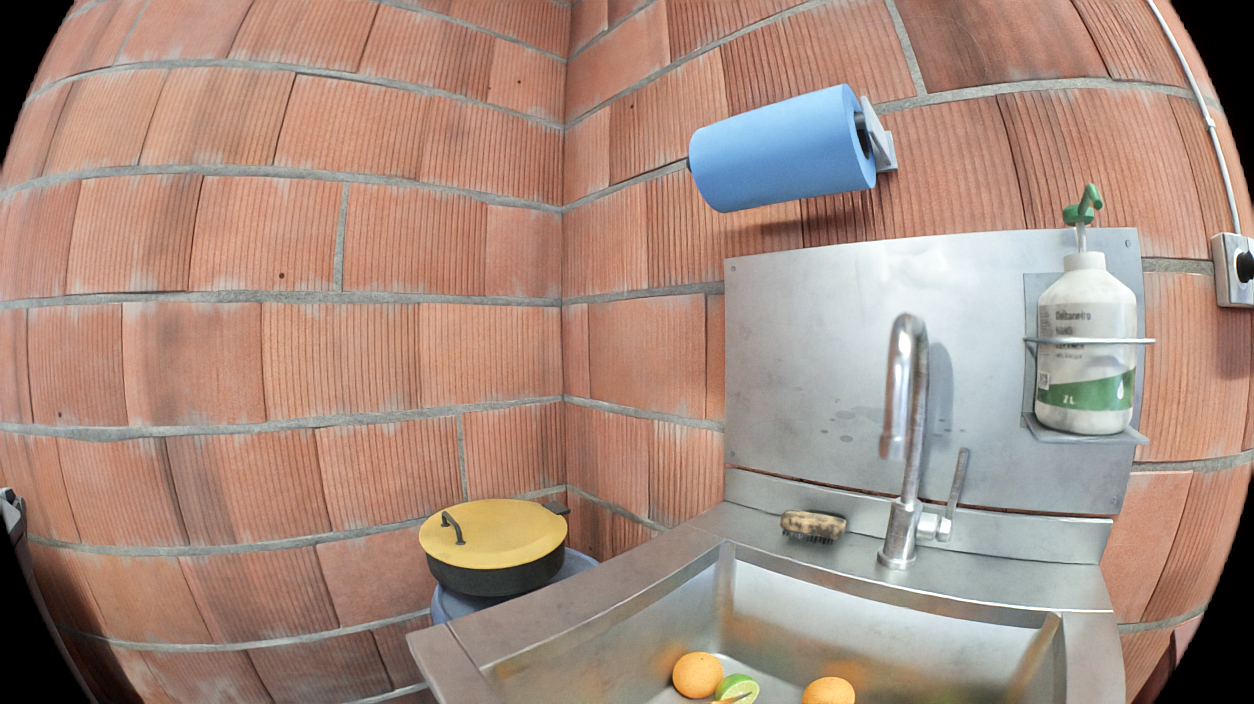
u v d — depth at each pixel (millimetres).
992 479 352
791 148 402
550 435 1024
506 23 884
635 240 840
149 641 245
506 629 325
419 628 740
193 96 389
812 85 528
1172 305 151
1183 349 136
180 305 438
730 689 387
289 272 598
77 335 250
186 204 428
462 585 543
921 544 404
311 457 626
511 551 579
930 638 293
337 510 651
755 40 591
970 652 249
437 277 819
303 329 624
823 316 544
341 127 642
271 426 572
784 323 591
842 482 516
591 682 352
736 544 507
